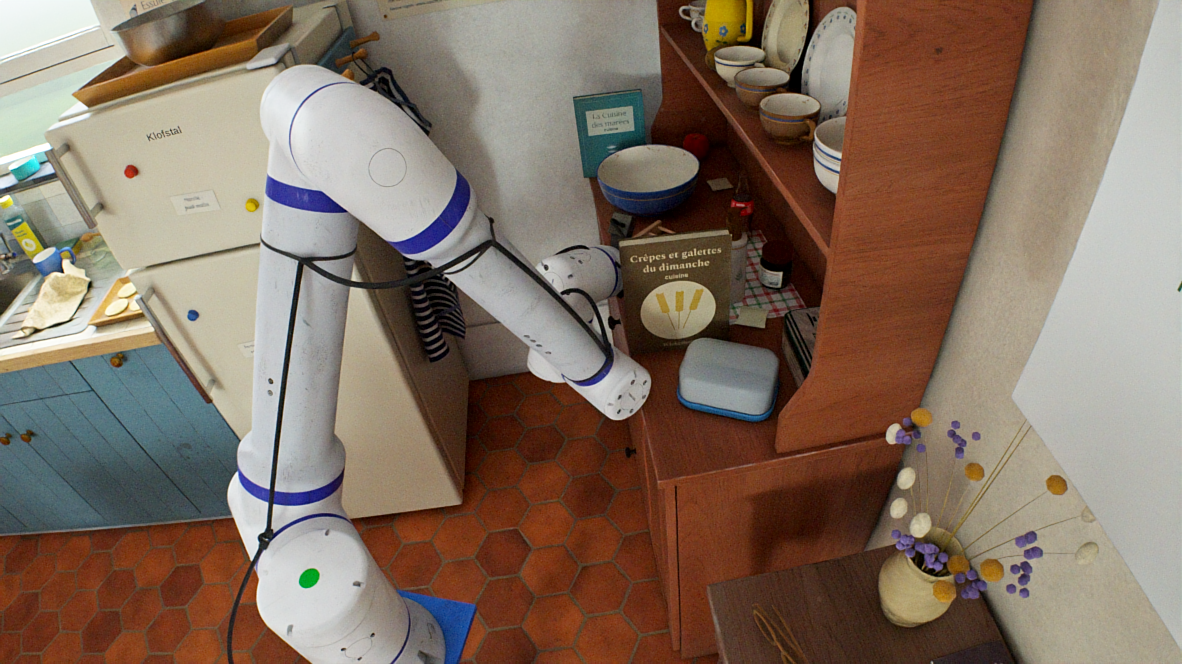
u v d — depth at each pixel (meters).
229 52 1.078
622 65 1.722
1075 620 0.628
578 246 1.103
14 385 1.449
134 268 1.255
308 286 0.725
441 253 0.678
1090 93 0.523
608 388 0.988
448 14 1.573
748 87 1.044
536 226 2.029
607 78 1.742
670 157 1.629
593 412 2.233
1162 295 0.332
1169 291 0.326
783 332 1.141
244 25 1.291
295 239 0.697
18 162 1.658
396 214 0.617
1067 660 0.641
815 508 1.117
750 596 0.874
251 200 1.190
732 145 1.767
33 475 1.691
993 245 0.730
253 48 1.086
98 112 1.045
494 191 1.929
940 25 0.567
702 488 1.022
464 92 1.716
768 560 1.228
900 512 0.622
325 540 0.795
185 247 1.240
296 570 0.763
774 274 1.261
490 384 2.394
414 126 0.612
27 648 1.634
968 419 0.842
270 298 0.728
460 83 1.698
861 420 0.962
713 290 1.107
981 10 0.559
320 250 0.713
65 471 1.692
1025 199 0.654
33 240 1.669
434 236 0.655
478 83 1.705
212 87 1.041
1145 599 0.516
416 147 0.602
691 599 1.300
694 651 1.514
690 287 1.100
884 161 0.663
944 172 0.680
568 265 1.024
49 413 1.530
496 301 0.779
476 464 2.108
